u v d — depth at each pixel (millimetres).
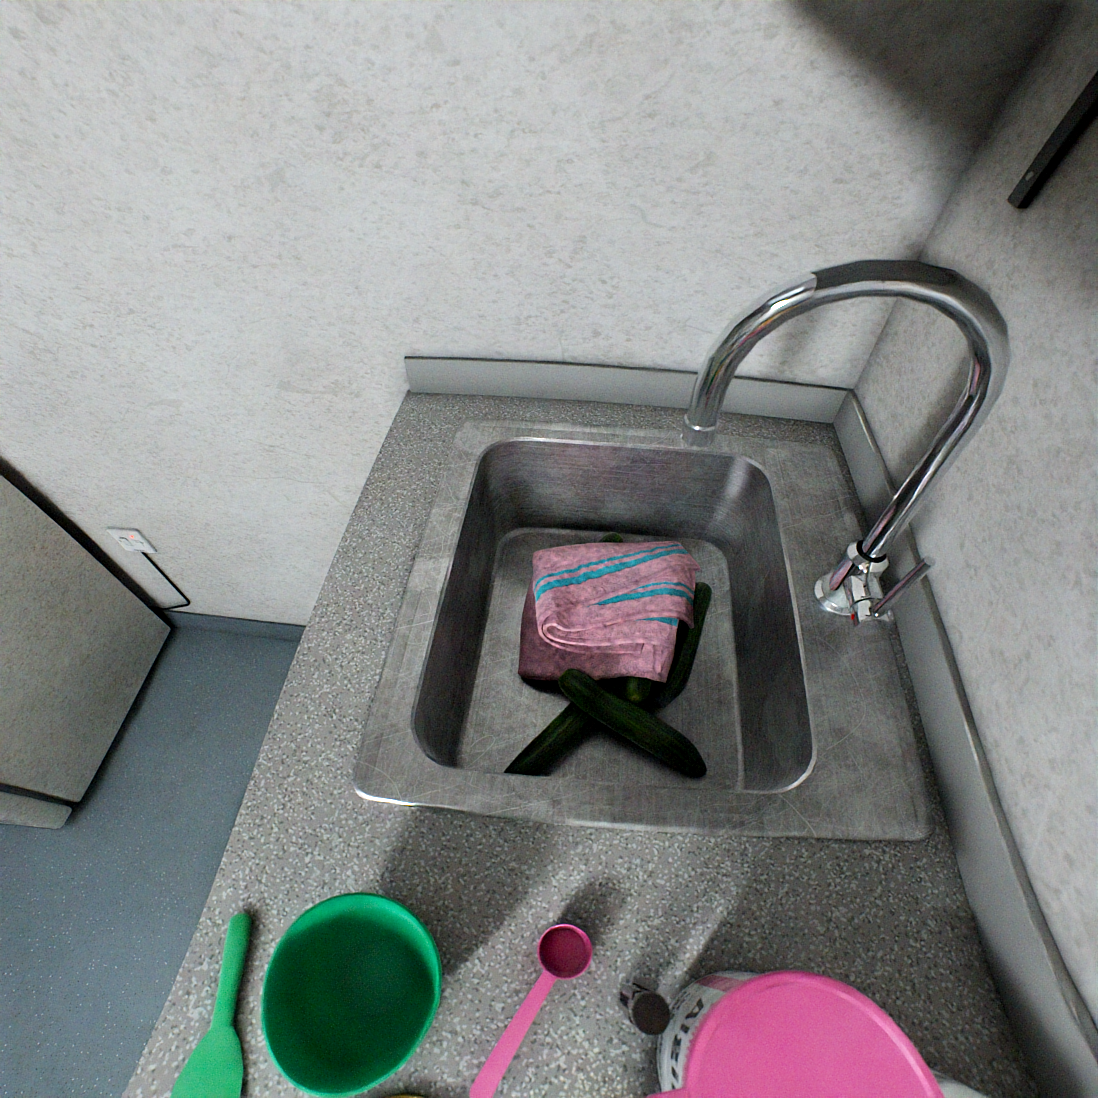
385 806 447
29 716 1078
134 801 1252
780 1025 264
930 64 435
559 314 675
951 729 446
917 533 549
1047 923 344
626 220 570
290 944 335
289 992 331
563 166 529
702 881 414
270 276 652
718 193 535
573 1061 342
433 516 636
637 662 624
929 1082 251
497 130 504
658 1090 333
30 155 555
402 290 662
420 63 463
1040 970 336
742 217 553
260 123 511
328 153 530
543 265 623
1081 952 323
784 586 601
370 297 672
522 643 696
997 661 415
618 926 394
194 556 1226
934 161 488
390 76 473
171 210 587
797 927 391
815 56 436
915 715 496
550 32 439
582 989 368
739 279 612
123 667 1332
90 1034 992
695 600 734
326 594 575
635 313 664
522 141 511
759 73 448
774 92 458
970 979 370
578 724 632
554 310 671
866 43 428
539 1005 344
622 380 737
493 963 378
